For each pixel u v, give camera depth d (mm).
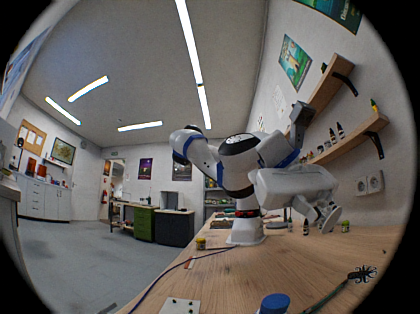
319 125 544
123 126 2771
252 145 306
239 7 671
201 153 488
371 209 170
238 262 289
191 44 1102
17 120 726
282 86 914
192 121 2705
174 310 102
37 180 1197
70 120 2197
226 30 960
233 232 487
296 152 241
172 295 144
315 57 405
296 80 679
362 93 196
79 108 1901
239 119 2592
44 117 1580
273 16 585
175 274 226
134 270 1092
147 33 944
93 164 3321
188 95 1991
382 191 131
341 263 106
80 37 655
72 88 1372
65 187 2045
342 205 351
